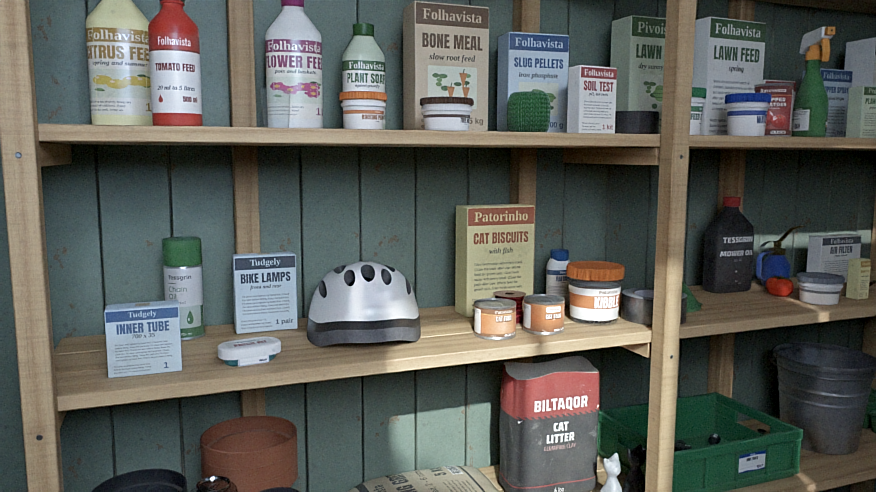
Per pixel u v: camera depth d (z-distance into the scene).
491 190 1.536
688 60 1.182
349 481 1.496
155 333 1.007
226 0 1.275
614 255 1.680
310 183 1.386
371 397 1.491
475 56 1.306
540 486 1.394
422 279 1.500
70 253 1.242
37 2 1.177
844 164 1.925
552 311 1.236
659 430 1.261
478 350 1.144
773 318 1.380
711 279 1.615
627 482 1.406
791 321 1.399
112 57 1.084
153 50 0.963
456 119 1.112
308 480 1.463
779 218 1.862
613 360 1.717
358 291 1.114
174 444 1.351
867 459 1.603
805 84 1.449
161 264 1.302
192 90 0.982
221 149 1.317
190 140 0.940
